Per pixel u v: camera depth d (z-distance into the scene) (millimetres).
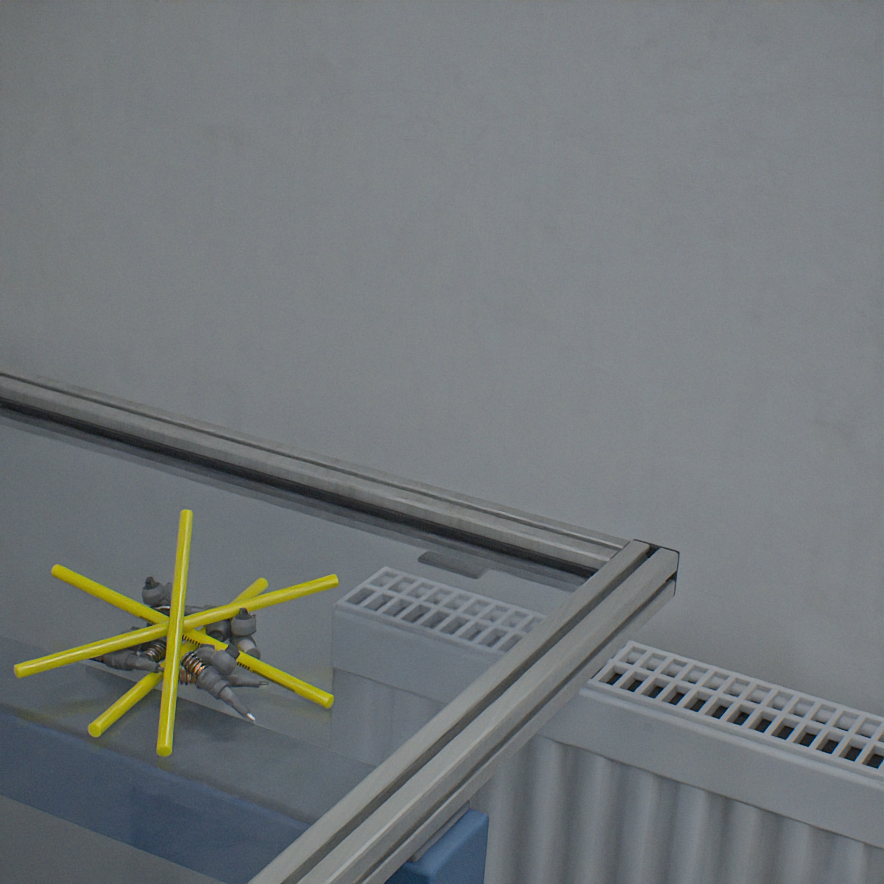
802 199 1180
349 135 1314
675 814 1242
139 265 1432
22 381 1354
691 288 1232
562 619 1082
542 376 1302
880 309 1178
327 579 1069
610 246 1249
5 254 1489
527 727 1016
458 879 954
